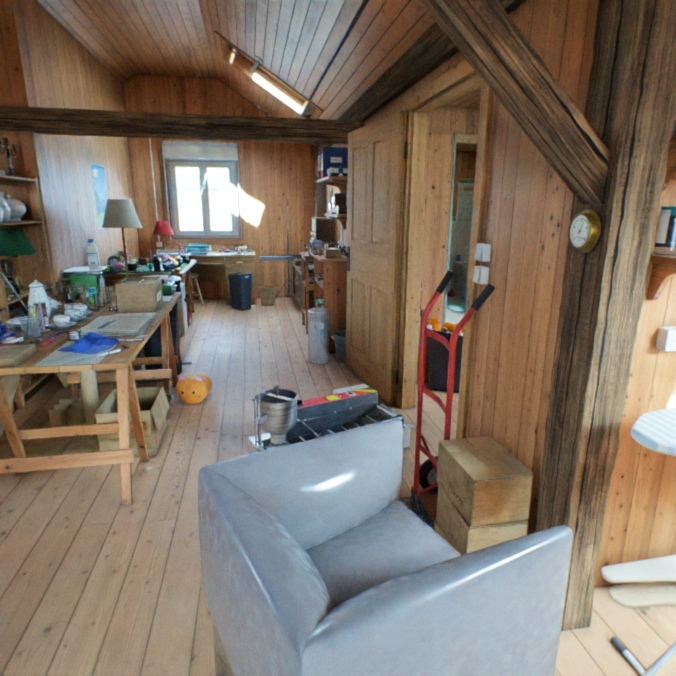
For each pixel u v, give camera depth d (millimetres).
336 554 1372
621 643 1665
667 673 1588
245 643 1047
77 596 1879
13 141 3954
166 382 3632
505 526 1730
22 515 2364
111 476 2701
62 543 2169
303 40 3845
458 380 3880
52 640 1692
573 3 1563
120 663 1607
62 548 2138
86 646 1668
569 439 1591
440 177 3742
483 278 2176
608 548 1904
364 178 3792
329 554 1377
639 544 1927
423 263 3893
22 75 3854
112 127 4007
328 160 4944
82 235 5003
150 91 6994
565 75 1612
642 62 1271
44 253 4117
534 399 1861
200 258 7099
